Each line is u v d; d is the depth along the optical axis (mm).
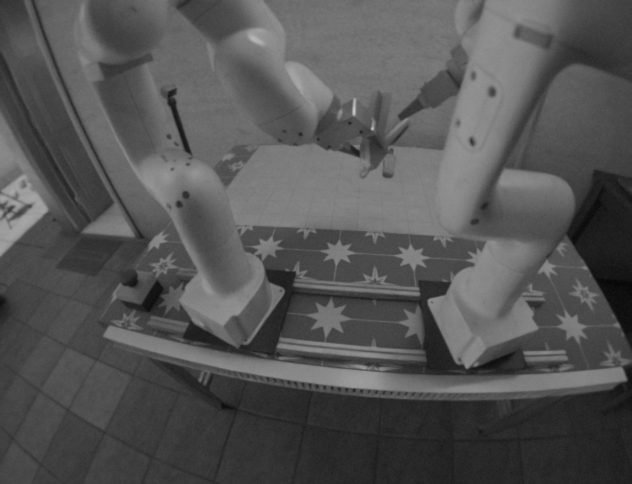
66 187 1825
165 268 596
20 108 1273
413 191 770
